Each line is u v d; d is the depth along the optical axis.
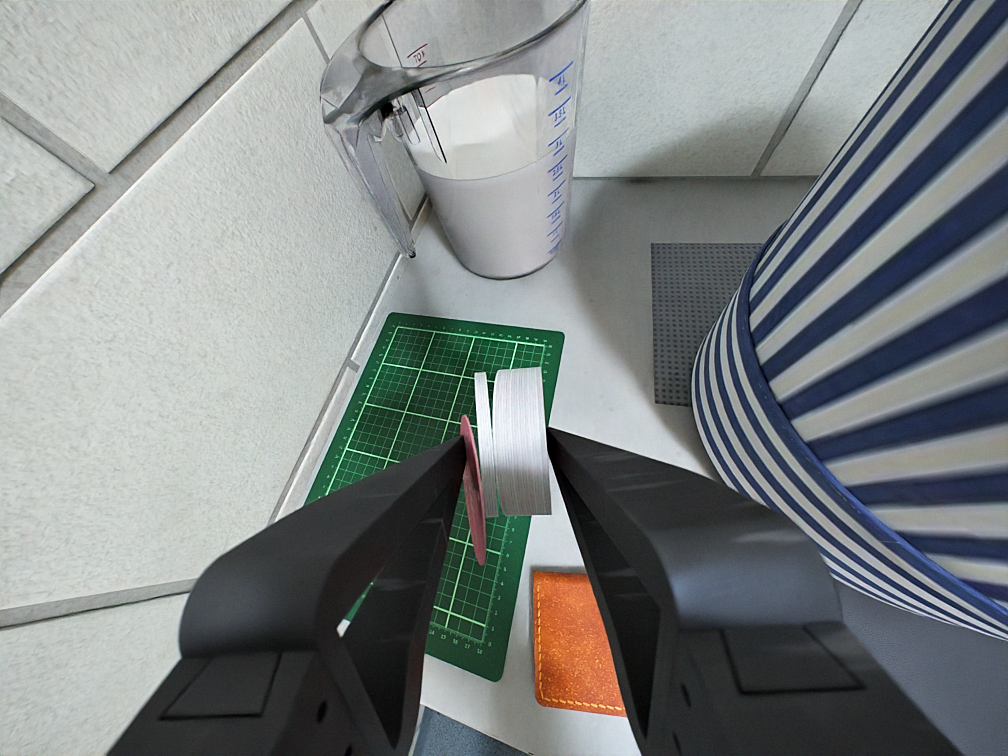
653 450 0.280
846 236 0.122
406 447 0.319
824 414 0.142
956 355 0.093
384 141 0.384
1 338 0.153
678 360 0.308
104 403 0.189
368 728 0.051
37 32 0.150
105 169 0.177
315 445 0.350
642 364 0.315
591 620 0.228
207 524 0.255
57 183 0.162
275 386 0.294
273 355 0.287
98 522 0.194
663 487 0.056
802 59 0.291
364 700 0.050
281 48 0.256
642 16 0.291
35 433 0.167
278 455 0.307
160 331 0.209
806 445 0.156
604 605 0.070
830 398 0.136
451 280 0.407
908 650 0.201
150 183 0.194
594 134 0.387
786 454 0.169
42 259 0.163
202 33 0.207
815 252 0.138
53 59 0.155
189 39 0.202
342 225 0.341
